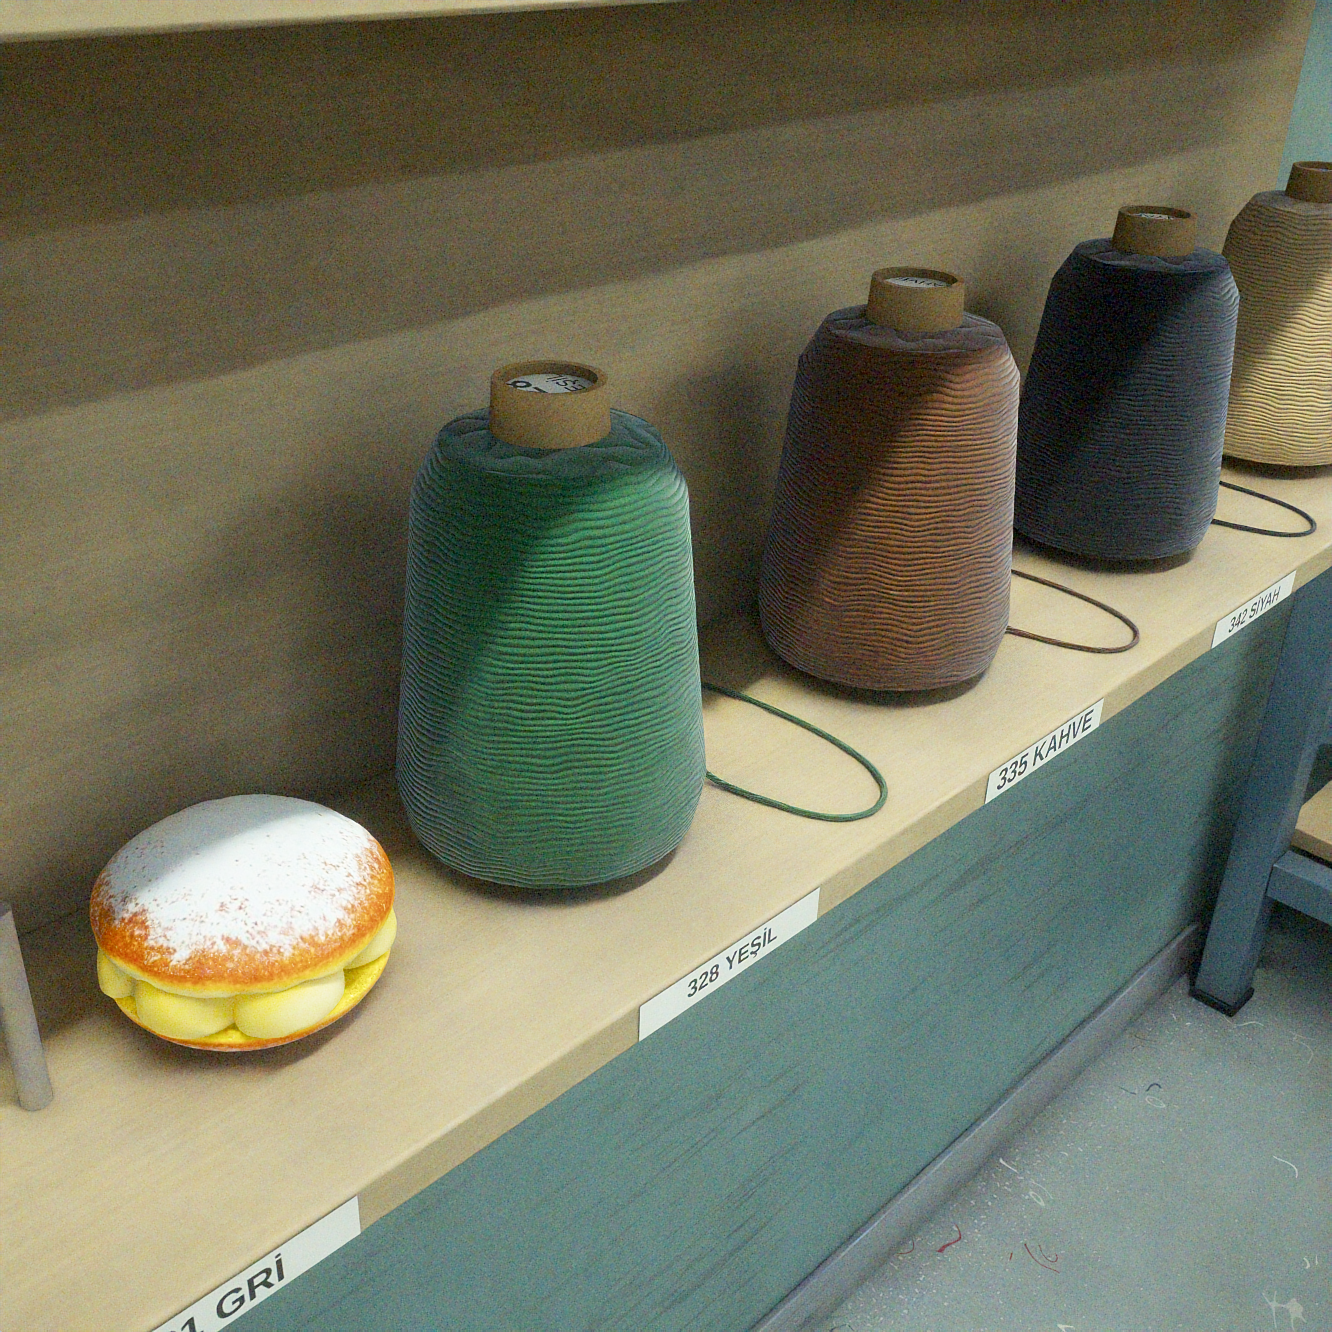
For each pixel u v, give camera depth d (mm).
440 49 543
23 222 458
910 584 676
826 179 726
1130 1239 1365
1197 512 839
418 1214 816
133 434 509
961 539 673
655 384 690
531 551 504
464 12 331
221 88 488
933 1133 1328
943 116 777
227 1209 441
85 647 525
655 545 521
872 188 755
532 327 623
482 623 518
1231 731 1531
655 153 638
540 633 515
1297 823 1569
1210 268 793
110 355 493
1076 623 798
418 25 533
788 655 721
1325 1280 1332
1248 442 983
